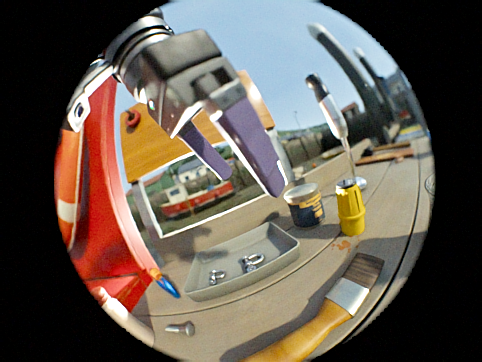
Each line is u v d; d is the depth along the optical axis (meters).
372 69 1.938
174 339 0.057
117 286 0.165
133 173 0.279
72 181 0.132
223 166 0.185
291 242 0.193
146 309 0.103
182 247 0.310
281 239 0.237
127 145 0.276
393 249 0.068
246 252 0.245
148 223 0.294
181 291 0.159
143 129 0.290
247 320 0.087
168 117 0.076
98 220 0.208
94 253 0.184
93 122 0.210
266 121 0.373
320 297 0.083
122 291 0.148
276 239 0.251
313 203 0.223
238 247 0.271
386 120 1.222
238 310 0.105
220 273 0.195
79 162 0.152
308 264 0.144
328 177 0.432
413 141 0.236
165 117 0.080
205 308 0.117
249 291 0.136
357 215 0.135
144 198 0.300
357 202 0.136
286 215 0.359
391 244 0.076
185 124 0.135
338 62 1.468
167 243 0.301
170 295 0.147
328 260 0.130
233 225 0.346
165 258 0.294
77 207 0.148
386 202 0.145
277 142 0.393
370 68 1.977
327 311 0.055
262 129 0.078
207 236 0.329
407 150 0.206
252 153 0.075
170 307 0.116
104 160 0.233
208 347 0.052
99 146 0.221
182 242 0.311
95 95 0.203
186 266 0.252
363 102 1.511
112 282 0.180
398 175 0.174
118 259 0.214
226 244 0.269
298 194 0.244
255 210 0.362
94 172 0.214
